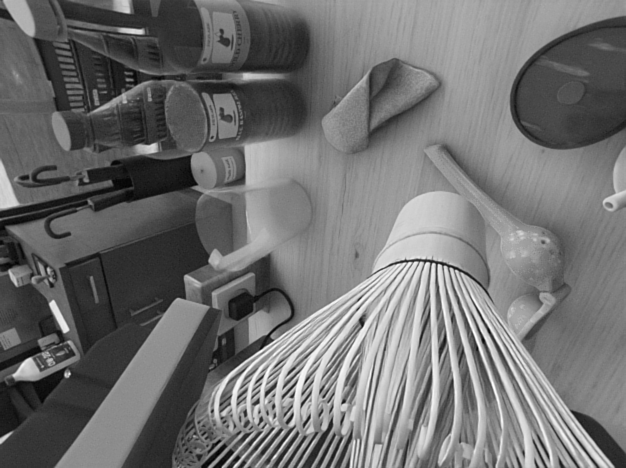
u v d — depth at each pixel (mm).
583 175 350
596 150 338
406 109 411
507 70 358
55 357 1585
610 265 361
